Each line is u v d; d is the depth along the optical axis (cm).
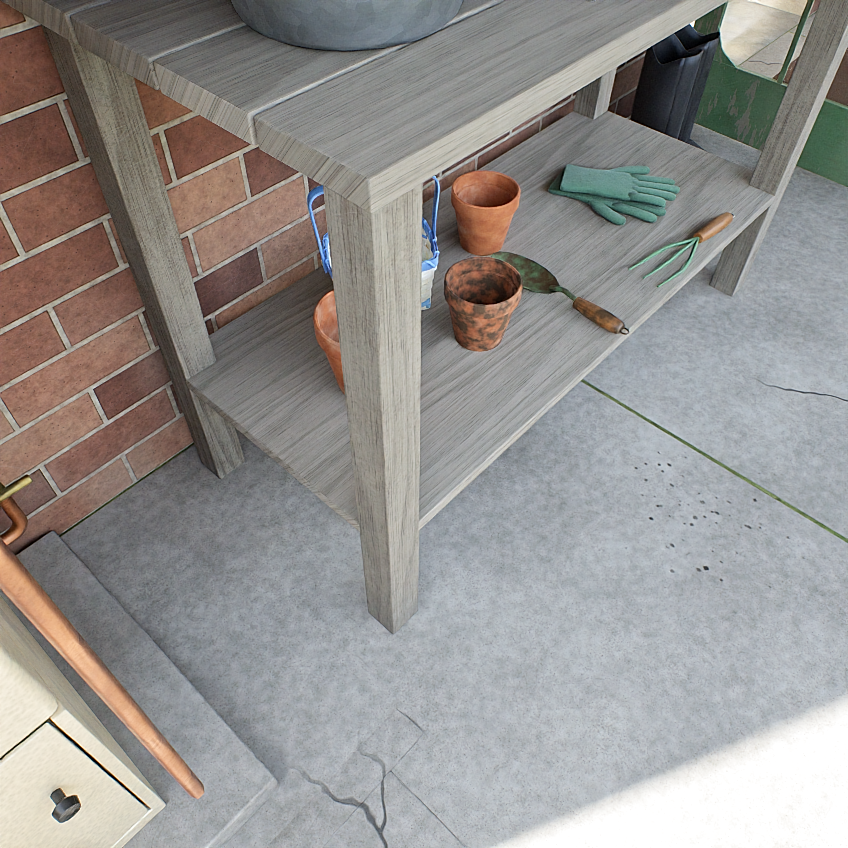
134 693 107.8
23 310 102.1
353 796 103.2
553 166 159.0
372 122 58.0
